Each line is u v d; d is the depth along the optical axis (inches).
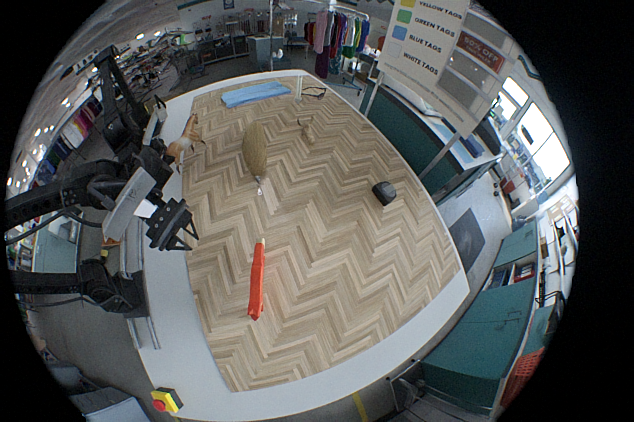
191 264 15.10
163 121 25.08
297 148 22.04
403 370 27.75
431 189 23.57
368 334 12.80
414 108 21.52
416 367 26.93
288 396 9.93
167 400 6.31
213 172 19.96
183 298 13.61
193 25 93.67
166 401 6.19
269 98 28.67
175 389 8.52
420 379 24.01
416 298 14.11
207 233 16.58
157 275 14.25
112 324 28.67
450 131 20.43
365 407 24.44
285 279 15.07
